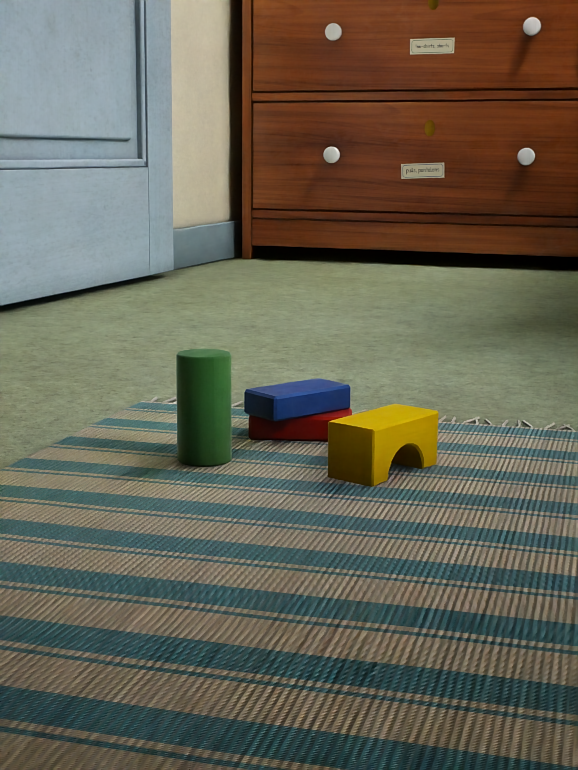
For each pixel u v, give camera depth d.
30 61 1.733
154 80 2.093
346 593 0.615
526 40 2.324
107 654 0.539
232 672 0.521
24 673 0.517
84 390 1.165
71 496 0.783
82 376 1.237
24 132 1.731
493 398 1.143
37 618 0.579
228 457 0.869
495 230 2.414
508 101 2.358
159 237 2.157
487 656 0.538
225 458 0.865
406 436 0.834
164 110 2.139
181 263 2.372
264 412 0.920
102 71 1.932
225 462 0.866
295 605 0.598
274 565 0.656
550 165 2.351
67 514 0.744
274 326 1.604
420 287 2.086
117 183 1.993
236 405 1.093
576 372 1.283
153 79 2.089
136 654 0.539
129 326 1.593
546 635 0.563
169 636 0.558
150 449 0.909
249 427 0.940
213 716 0.480
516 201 2.386
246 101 2.539
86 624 0.572
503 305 1.847
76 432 0.963
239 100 2.622
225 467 0.860
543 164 2.355
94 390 1.166
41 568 0.647
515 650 0.545
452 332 1.563
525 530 0.721
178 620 0.577
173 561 0.661
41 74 1.763
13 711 0.482
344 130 2.479
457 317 1.707
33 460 0.875
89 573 0.640
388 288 2.066
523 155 2.336
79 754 0.448
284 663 0.531
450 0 2.359
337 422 0.823
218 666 0.527
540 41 2.316
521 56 2.333
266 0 2.485
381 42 2.420
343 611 0.591
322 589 0.620
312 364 1.319
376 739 0.461
